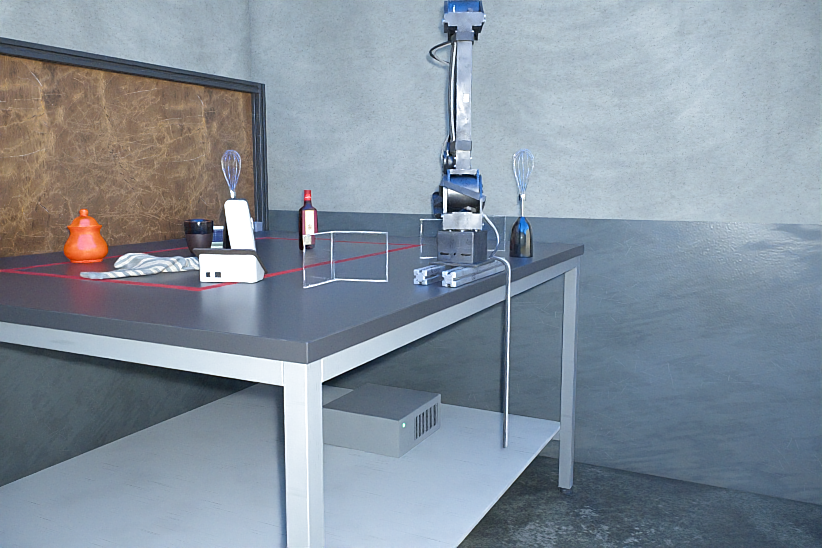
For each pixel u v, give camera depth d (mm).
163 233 2466
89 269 1723
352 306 1245
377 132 2901
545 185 2628
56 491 1916
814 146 2246
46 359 2318
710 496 2416
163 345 1114
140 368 2670
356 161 2959
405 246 2273
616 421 2618
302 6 2982
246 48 3095
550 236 2642
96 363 2493
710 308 2433
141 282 1516
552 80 2572
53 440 2360
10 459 2229
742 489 2459
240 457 2140
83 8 2366
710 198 2393
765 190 2319
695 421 2498
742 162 2338
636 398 2577
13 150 1972
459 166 1583
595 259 2580
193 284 1492
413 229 2881
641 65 2436
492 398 2820
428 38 2757
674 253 2461
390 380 3013
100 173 2225
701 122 2377
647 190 2476
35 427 2299
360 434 2180
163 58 2682
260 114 2819
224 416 2500
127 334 1133
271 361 1023
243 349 1031
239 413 2531
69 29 2324
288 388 1015
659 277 2492
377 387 2441
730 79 2325
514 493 2433
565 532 2171
